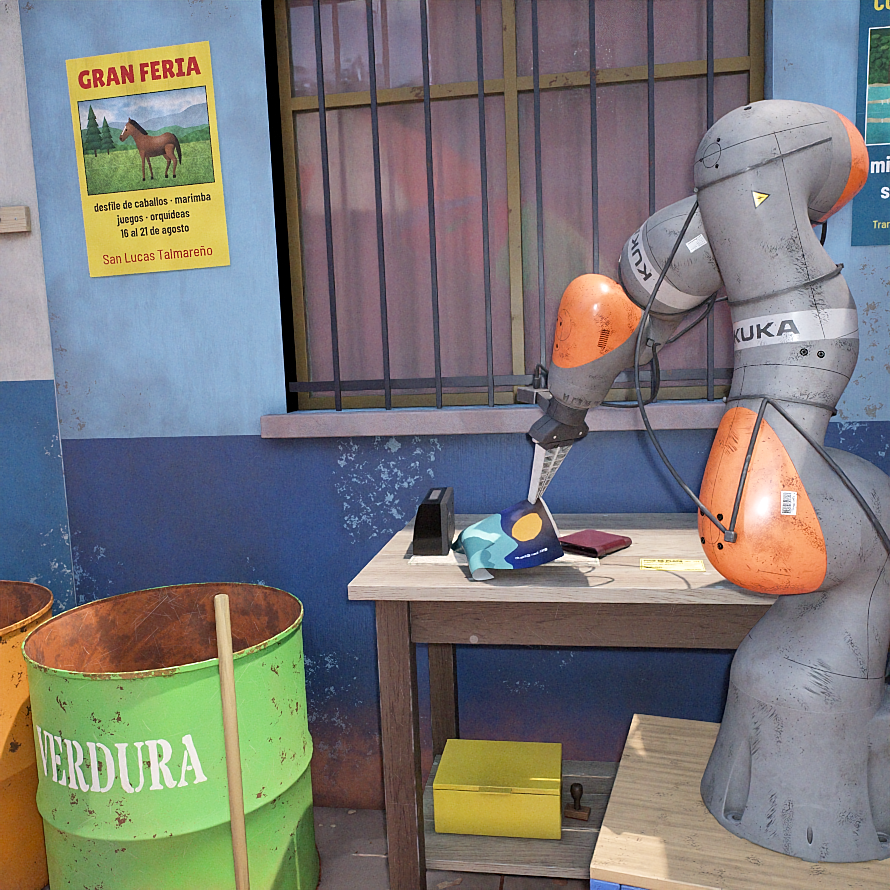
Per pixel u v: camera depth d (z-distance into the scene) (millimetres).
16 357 2049
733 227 915
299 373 2025
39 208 1988
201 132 1897
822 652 929
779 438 897
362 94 1918
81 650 1824
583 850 1500
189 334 1968
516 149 1877
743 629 1310
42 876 1798
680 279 1076
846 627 932
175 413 2001
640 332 1049
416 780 1422
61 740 1486
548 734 1949
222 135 1894
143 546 2056
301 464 1965
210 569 2035
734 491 909
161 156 1919
